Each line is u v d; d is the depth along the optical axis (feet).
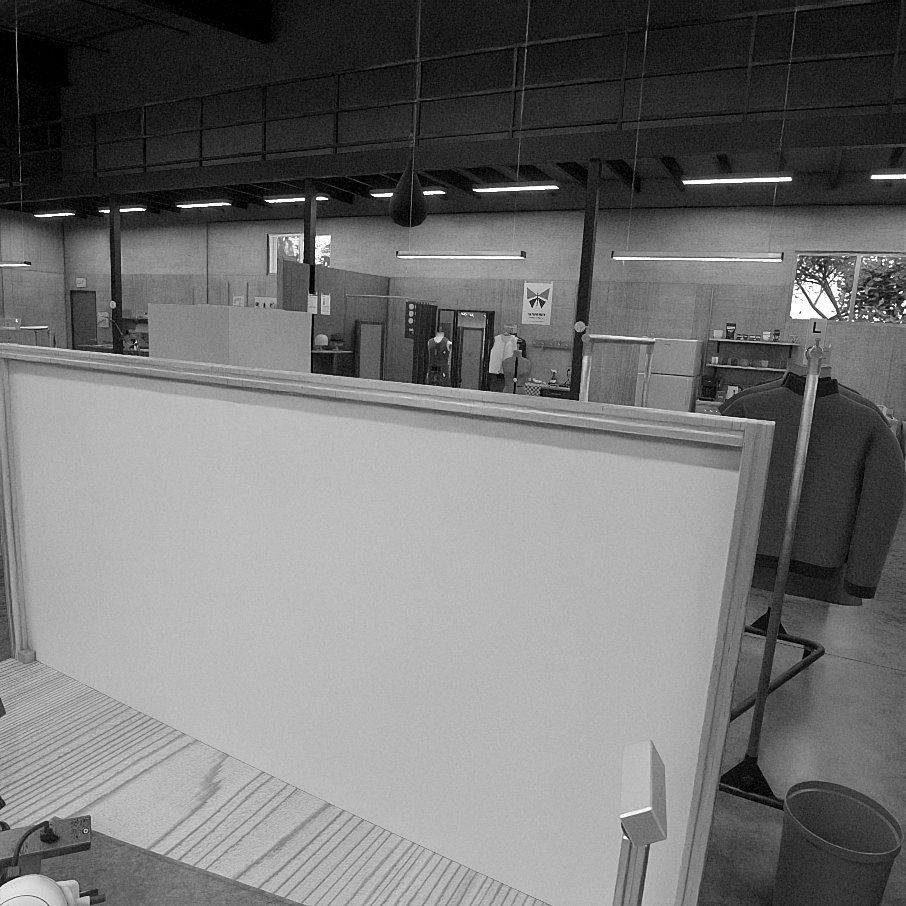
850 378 27.474
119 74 44.734
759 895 6.537
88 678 5.082
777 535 7.693
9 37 43.330
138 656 4.727
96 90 46.001
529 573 3.163
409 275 36.486
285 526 3.866
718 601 2.765
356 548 3.638
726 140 22.282
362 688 3.759
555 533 3.072
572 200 31.827
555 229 32.408
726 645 2.699
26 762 4.177
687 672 2.868
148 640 4.644
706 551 2.762
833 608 14.138
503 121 32.836
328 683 3.878
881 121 20.180
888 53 19.919
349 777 3.906
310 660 3.921
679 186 28.519
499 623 3.278
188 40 41.484
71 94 47.281
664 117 23.183
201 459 4.126
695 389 29.389
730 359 29.545
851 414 7.212
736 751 8.939
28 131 46.313
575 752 3.177
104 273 48.130
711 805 2.795
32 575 5.262
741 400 7.762
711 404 28.253
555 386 31.592
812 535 7.521
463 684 3.429
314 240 31.204
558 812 3.267
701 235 29.409
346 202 37.095
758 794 7.271
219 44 40.377
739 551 2.627
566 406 2.861
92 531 4.782
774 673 11.165
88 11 39.982
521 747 3.316
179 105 42.560
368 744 3.797
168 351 22.567
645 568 2.894
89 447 4.661
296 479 3.776
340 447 3.595
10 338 47.009
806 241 27.548
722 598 2.661
